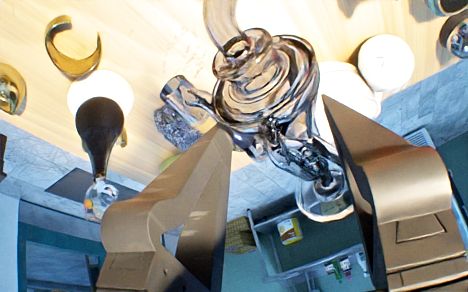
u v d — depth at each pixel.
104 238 0.089
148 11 0.292
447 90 2.159
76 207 2.341
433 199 0.061
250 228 3.293
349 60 0.426
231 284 3.521
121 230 0.087
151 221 0.086
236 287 3.477
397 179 0.064
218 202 0.126
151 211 0.086
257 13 0.327
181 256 0.121
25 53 0.284
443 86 2.092
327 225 3.272
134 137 0.463
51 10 0.255
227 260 3.668
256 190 2.861
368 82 0.383
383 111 2.197
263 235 3.581
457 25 0.368
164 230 0.091
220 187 0.129
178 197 0.100
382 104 2.108
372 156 0.082
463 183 2.683
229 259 3.661
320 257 3.171
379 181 0.066
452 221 0.058
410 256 0.057
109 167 0.515
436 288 0.051
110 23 0.291
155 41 0.327
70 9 0.262
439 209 0.062
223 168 0.135
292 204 3.471
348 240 3.098
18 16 0.245
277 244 3.459
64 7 0.258
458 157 2.800
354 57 0.422
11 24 0.249
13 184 1.851
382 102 2.085
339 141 0.107
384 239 0.063
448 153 2.874
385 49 0.366
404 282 0.054
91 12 0.273
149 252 0.086
